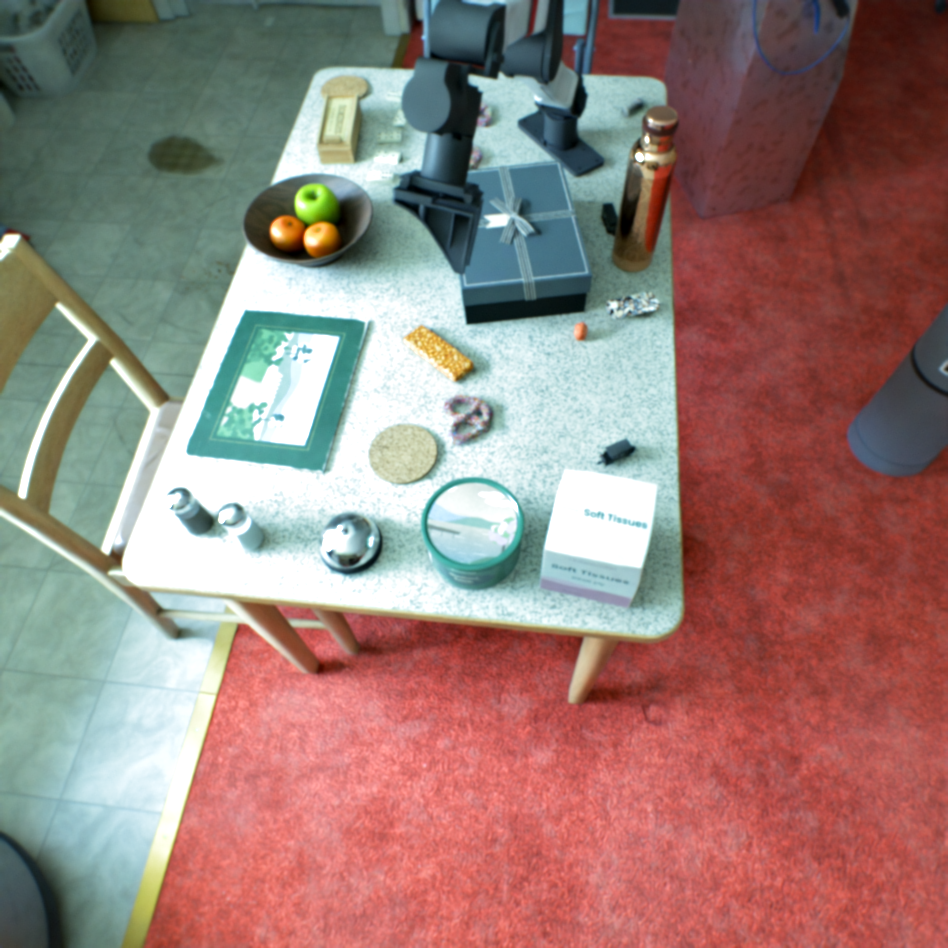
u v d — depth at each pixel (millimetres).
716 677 1551
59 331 2140
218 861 1405
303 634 1634
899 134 2468
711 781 1445
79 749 1521
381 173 1304
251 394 1060
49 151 2594
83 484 1861
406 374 1075
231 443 1017
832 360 1979
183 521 910
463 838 1409
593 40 1730
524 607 881
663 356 1074
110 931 1350
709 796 1432
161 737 1528
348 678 1579
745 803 1423
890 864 1360
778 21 1763
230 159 2531
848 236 2224
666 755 1474
